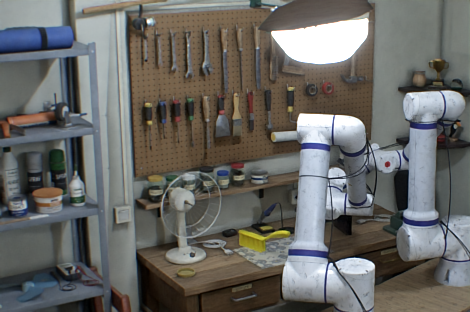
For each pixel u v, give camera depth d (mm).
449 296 3858
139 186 4087
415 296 3851
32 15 3601
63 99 3763
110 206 3943
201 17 4036
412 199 3841
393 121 4907
